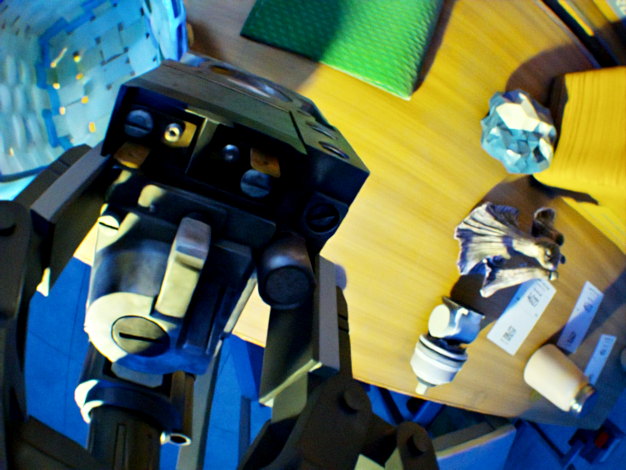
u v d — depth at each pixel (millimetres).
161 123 69
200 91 82
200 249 69
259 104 99
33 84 199
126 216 74
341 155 96
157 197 74
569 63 294
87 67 238
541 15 278
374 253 311
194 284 71
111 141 67
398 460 61
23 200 52
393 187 300
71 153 68
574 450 563
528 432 1297
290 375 73
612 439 513
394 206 304
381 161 294
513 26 278
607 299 377
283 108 108
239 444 841
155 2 181
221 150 75
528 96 262
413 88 276
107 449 69
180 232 70
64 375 1177
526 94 263
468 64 283
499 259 282
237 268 85
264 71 265
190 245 68
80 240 74
